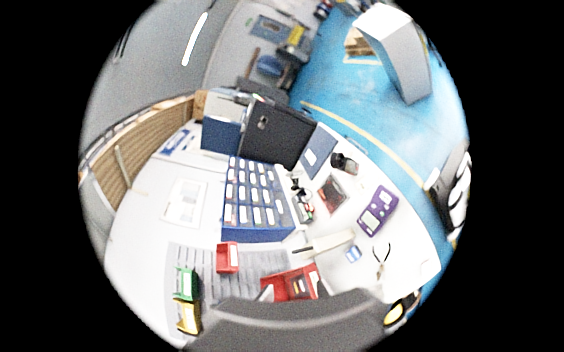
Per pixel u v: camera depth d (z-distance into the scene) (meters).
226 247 0.360
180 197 0.503
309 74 2.513
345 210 0.453
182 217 0.434
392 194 0.246
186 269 0.195
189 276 0.184
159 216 0.362
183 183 0.576
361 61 1.071
